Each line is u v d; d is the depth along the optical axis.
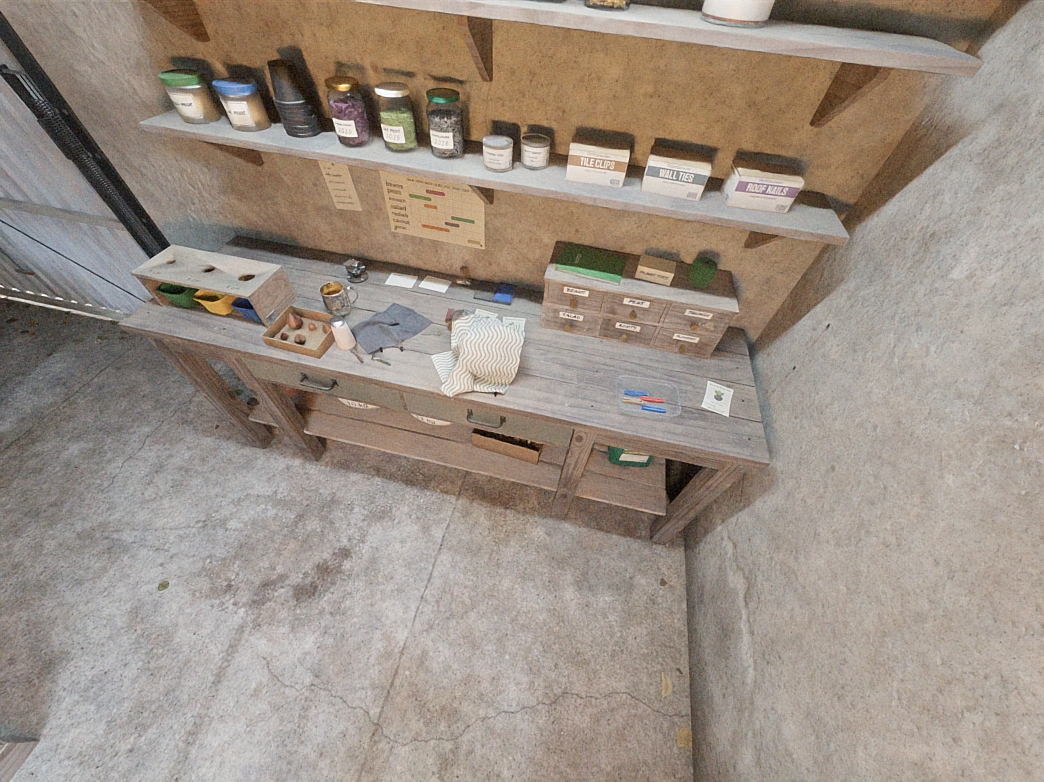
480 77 1.024
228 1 1.017
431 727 1.301
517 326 1.344
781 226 0.922
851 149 0.972
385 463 1.892
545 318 1.320
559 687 1.388
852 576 0.814
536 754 1.275
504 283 1.481
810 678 0.868
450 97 0.941
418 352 1.251
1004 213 0.662
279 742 1.257
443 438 1.741
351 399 1.355
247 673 1.361
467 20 0.794
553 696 1.371
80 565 1.539
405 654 1.421
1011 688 0.524
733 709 1.125
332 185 1.353
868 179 1.011
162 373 2.150
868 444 0.843
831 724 0.790
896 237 0.887
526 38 0.944
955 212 0.753
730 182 0.963
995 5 0.757
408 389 1.175
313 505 1.743
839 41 0.698
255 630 1.440
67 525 1.629
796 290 1.255
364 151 1.045
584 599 1.570
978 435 0.630
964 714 0.571
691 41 0.714
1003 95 0.708
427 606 1.522
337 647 1.422
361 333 1.284
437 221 1.371
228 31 1.069
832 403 0.981
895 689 0.677
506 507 1.790
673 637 1.506
